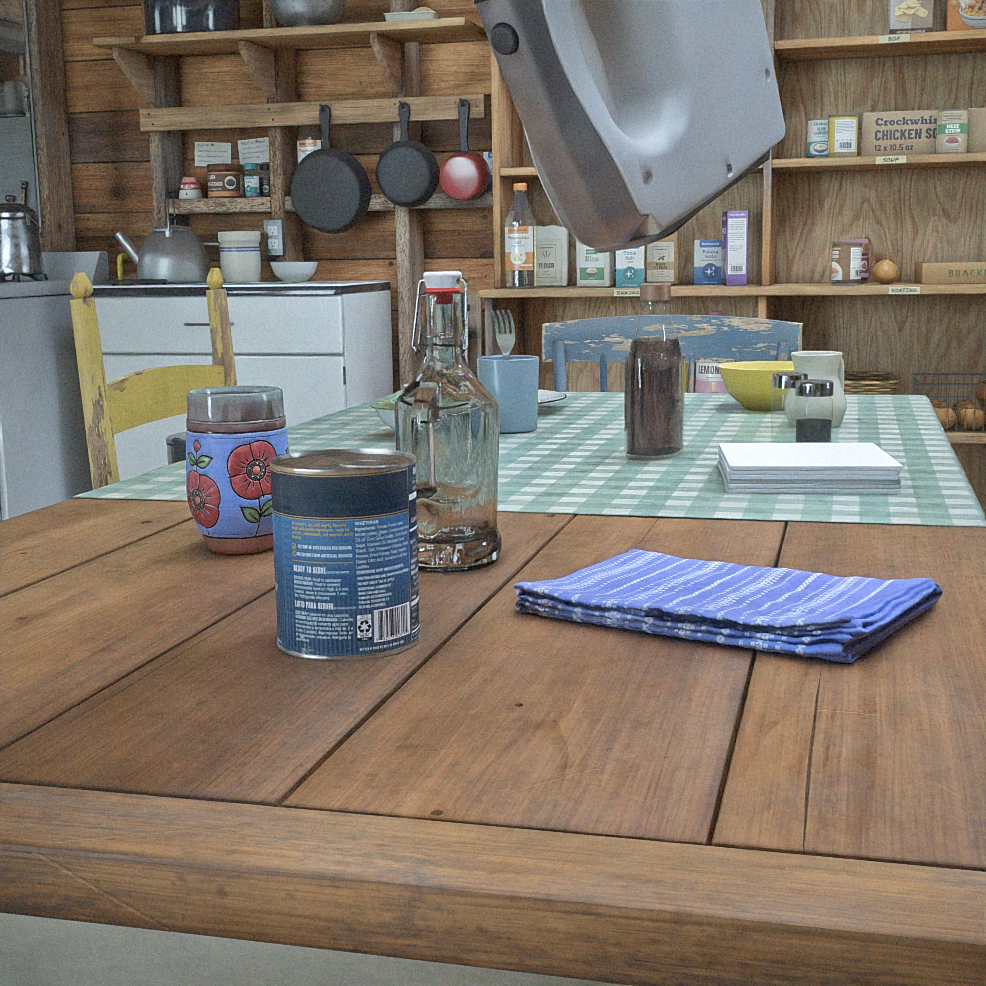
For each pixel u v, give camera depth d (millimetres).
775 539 1135
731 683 762
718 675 777
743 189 3975
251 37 4013
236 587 999
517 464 1543
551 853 550
